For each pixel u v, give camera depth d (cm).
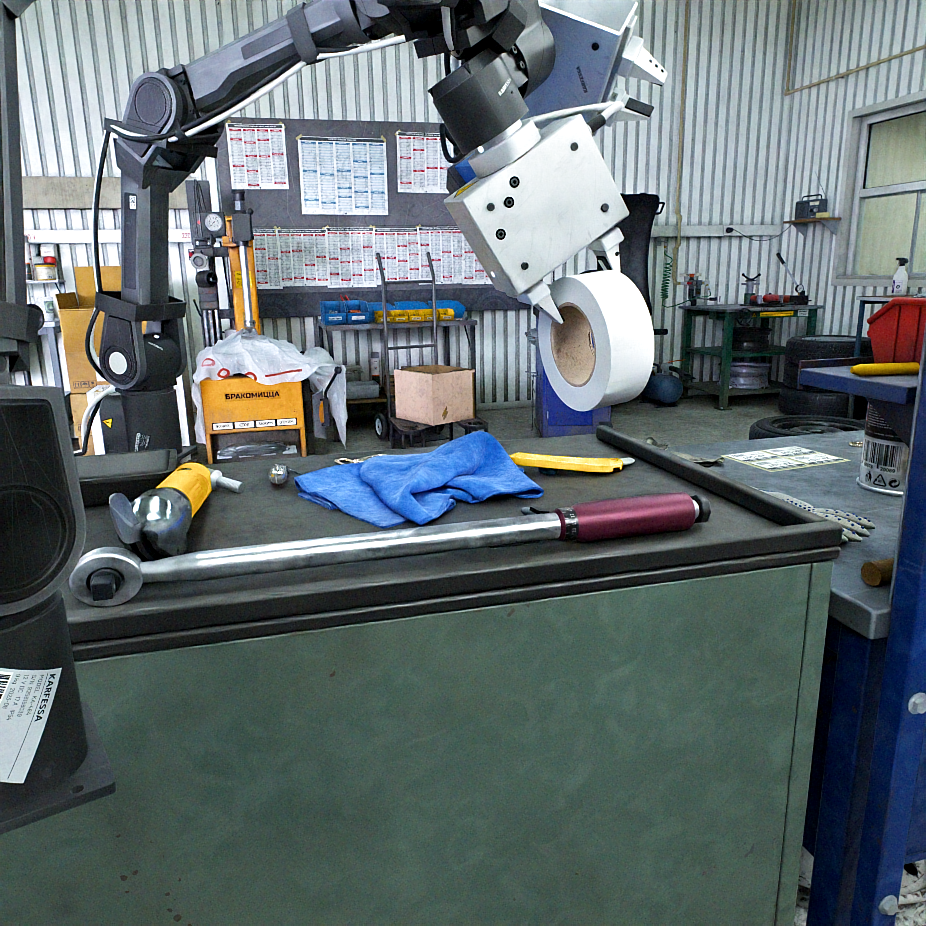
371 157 540.5
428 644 53.2
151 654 48.2
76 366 419.5
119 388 91.9
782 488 105.5
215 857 52.8
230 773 51.6
